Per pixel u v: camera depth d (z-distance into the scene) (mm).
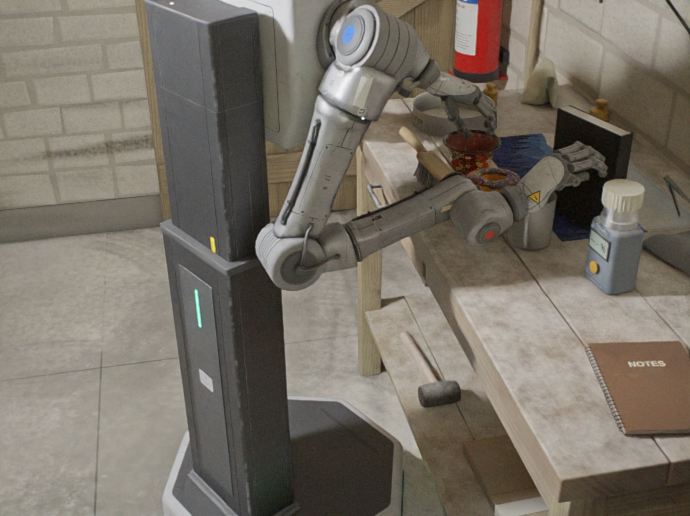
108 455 2502
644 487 1240
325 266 1574
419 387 2278
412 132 2063
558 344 1462
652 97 2109
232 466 1863
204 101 1474
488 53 2893
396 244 3504
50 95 3311
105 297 3203
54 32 3208
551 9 2607
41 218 3535
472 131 2047
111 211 3580
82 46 3250
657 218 1827
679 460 1229
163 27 1496
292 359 2873
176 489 2026
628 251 1538
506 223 1593
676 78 2001
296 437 2170
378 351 2754
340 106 1417
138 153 3490
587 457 1236
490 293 1596
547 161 1614
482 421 2241
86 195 3533
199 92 1476
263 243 1557
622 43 2217
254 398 1753
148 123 3437
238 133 1501
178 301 1792
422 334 2573
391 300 2720
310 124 1538
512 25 2898
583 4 2395
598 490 1224
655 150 2123
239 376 1702
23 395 2734
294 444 2149
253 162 1545
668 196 1911
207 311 1696
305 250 1516
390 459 2100
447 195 1617
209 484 2001
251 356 1703
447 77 1912
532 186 1604
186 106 1526
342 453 2120
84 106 3359
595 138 1699
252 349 1697
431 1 3373
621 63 2235
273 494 1905
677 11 1796
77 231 3593
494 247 1737
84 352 2920
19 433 2586
